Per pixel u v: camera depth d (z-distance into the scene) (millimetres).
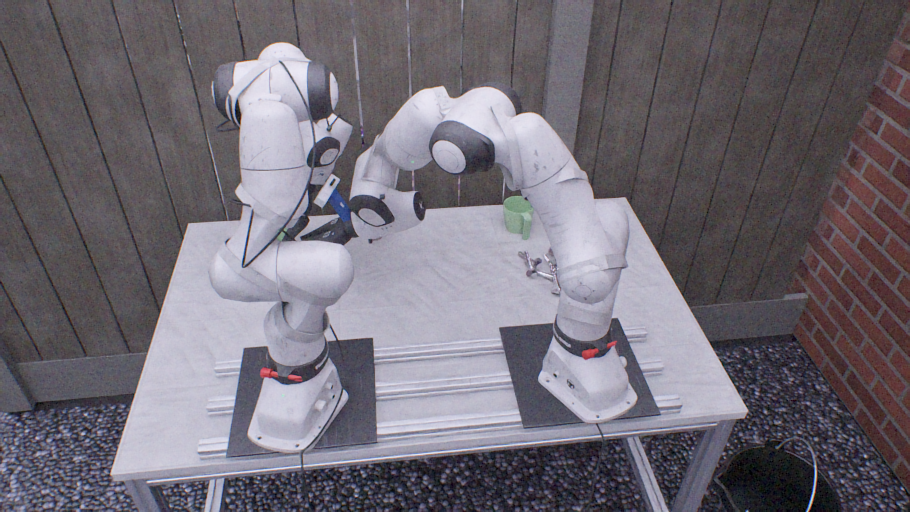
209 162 1962
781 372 2647
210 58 1776
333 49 1805
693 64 1979
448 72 1890
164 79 1793
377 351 1553
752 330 2757
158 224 2068
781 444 1998
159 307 2269
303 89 1181
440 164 1205
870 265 2329
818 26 1958
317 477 2245
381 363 1559
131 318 2282
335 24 1765
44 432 2364
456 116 1188
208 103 1851
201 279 1777
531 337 1582
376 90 1894
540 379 1470
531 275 1794
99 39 1708
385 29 1791
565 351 1412
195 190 2013
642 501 2198
